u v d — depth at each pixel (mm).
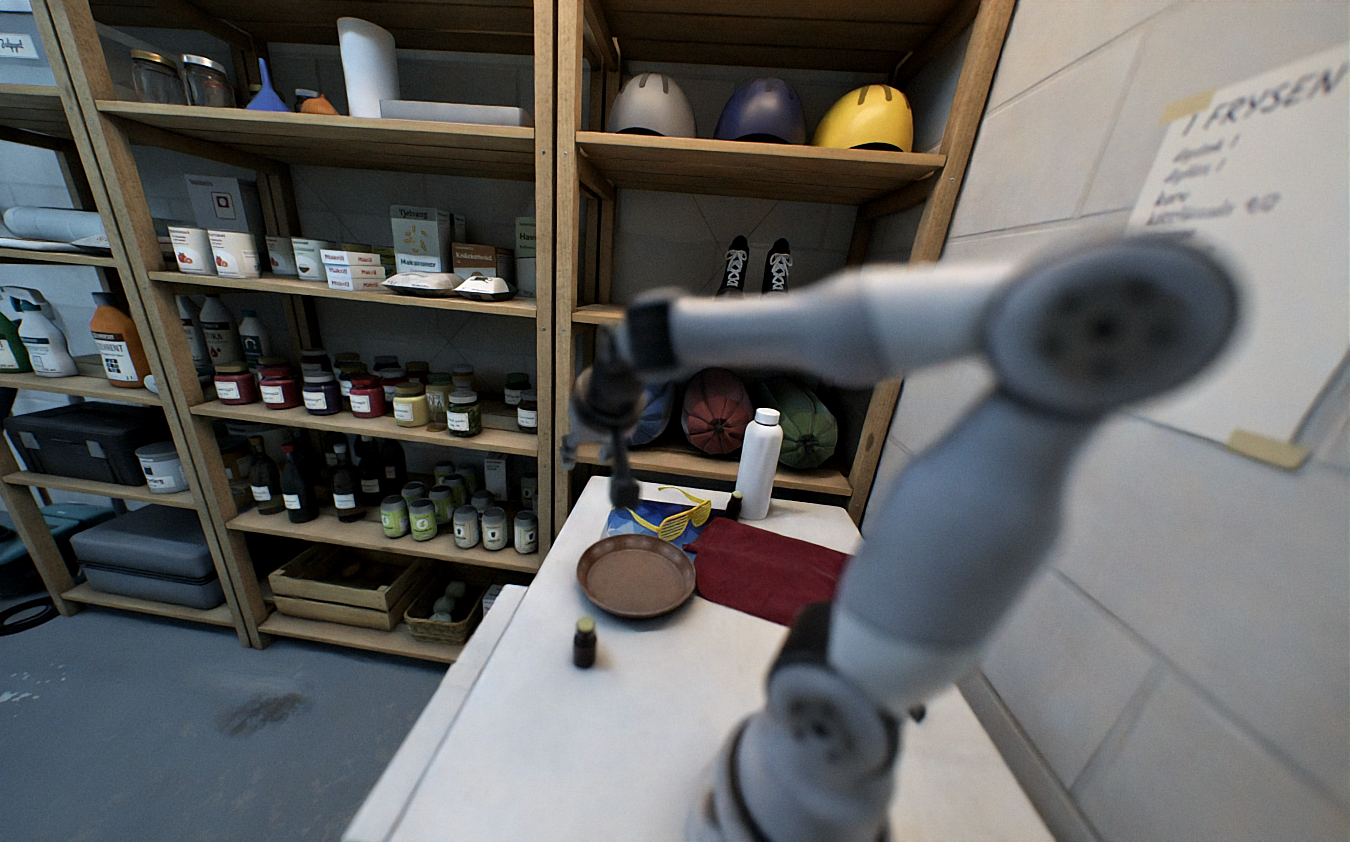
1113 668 416
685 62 1078
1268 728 307
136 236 958
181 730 1143
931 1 778
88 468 1257
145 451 1215
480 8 925
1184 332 130
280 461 1477
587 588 598
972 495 174
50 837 922
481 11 936
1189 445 375
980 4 697
